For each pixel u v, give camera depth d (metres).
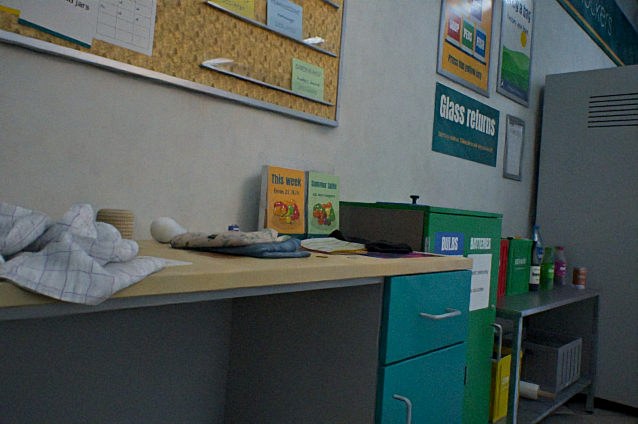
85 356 1.169
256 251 1.020
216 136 1.429
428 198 2.299
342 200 1.851
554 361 2.538
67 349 1.138
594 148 2.972
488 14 2.655
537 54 3.200
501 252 2.262
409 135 2.160
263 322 1.390
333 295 1.239
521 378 2.641
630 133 2.859
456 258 1.396
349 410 1.191
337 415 1.212
